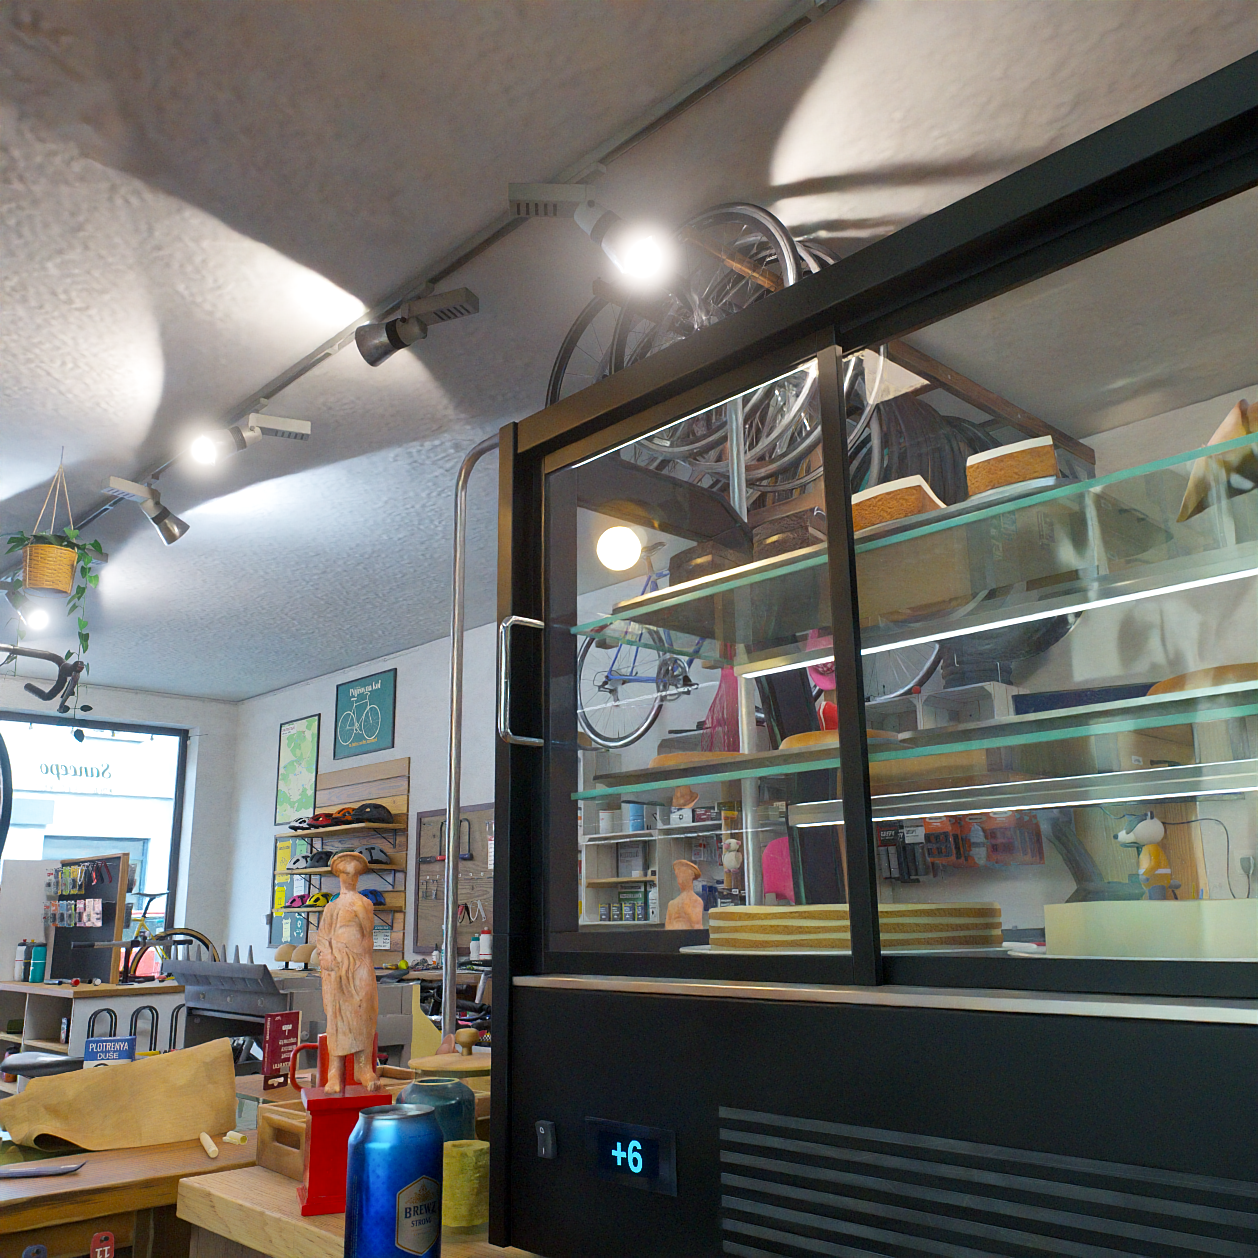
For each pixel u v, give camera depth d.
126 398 4.072
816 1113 0.684
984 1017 0.617
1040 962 0.631
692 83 2.554
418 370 3.898
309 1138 1.045
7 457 4.571
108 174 2.850
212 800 9.449
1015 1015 0.605
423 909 7.279
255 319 3.550
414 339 3.310
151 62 2.480
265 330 3.618
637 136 2.715
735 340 0.837
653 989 0.795
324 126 2.691
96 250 3.170
